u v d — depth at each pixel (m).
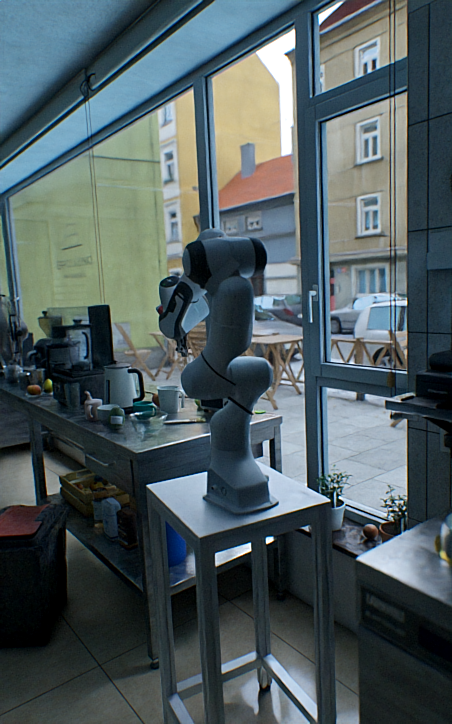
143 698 1.801
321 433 2.407
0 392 3.232
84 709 1.765
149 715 1.728
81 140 3.970
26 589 2.034
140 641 2.096
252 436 2.137
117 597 2.406
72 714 1.746
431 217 1.497
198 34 2.406
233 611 2.261
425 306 1.545
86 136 3.876
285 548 2.360
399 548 0.981
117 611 2.300
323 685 1.453
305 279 2.340
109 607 2.332
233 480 1.370
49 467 4.272
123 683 1.874
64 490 2.785
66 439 4.390
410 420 1.632
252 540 1.294
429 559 0.937
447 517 0.986
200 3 2.206
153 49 2.533
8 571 2.015
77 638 2.132
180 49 2.547
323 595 1.415
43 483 2.840
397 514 1.933
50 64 3.046
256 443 2.231
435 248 1.494
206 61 2.698
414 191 1.529
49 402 2.719
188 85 2.874
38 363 3.295
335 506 2.187
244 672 1.755
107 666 1.964
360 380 2.135
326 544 1.409
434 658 0.841
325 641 1.435
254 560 1.755
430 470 1.598
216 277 1.267
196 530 1.258
